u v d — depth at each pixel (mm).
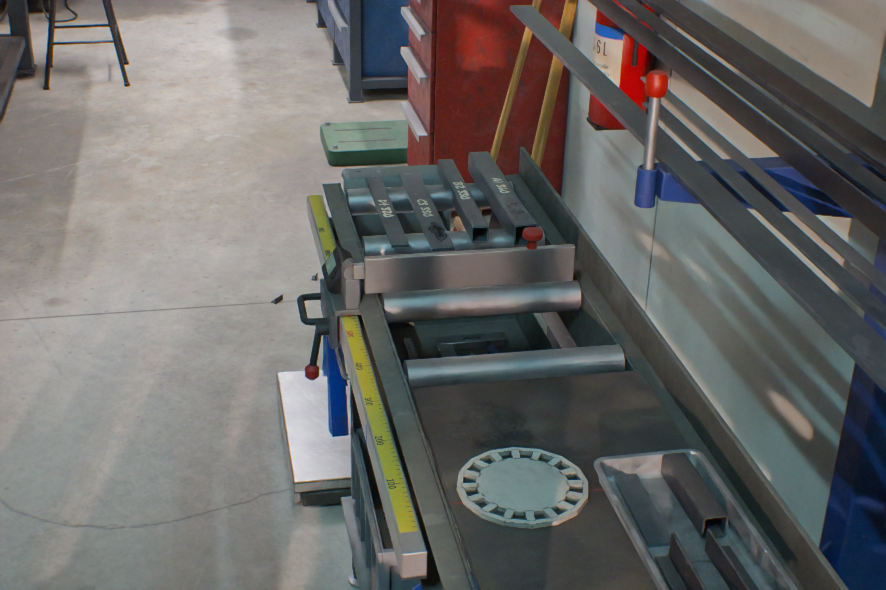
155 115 5442
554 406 1689
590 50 4066
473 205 2232
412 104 4603
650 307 3673
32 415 3275
